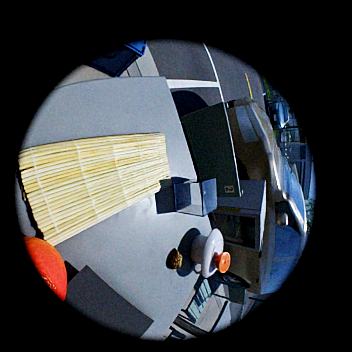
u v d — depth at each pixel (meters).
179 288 0.357
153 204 0.275
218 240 0.379
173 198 0.324
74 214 0.161
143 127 0.250
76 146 0.158
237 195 0.537
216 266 0.352
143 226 0.257
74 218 0.161
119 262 0.219
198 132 0.466
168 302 0.322
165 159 0.283
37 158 0.126
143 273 0.258
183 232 0.360
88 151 0.170
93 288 0.163
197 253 0.375
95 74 0.813
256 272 2.007
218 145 0.459
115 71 0.870
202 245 0.378
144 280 0.261
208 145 0.477
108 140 0.191
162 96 0.285
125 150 0.214
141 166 0.239
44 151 0.132
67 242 0.161
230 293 1.078
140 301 0.253
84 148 0.166
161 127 0.286
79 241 0.172
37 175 0.129
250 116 1.191
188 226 0.378
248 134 1.189
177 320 0.581
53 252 0.105
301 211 2.228
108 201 0.195
